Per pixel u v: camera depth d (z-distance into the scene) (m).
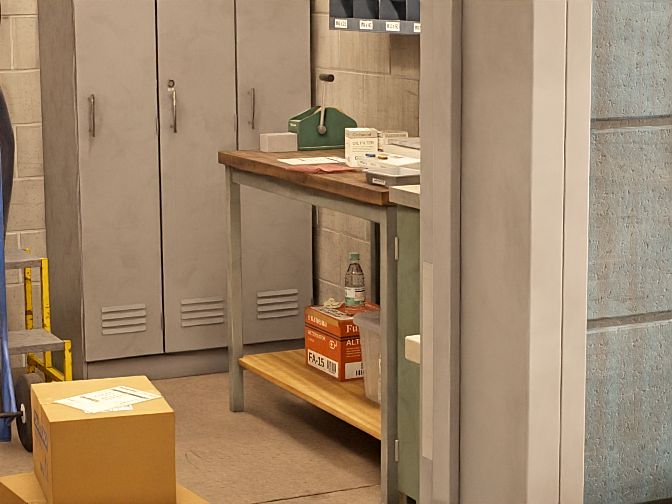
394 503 4.747
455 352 1.767
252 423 5.614
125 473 3.754
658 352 1.734
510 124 1.644
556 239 1.643
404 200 4.446
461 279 1.756
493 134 1.674
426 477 1.862
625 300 1.706
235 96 6.170
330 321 5.408
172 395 5.994
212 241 6.215
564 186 1.639
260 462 5.166
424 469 1.864
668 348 1.739
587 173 1.648
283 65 6.236
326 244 6.387
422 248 1.828
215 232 6.215
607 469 1.728
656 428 1.748
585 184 1.649
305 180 5.016
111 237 6.040
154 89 6.029
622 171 1.681
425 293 1.828
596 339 1.697
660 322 1.731
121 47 5.952
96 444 3.724
